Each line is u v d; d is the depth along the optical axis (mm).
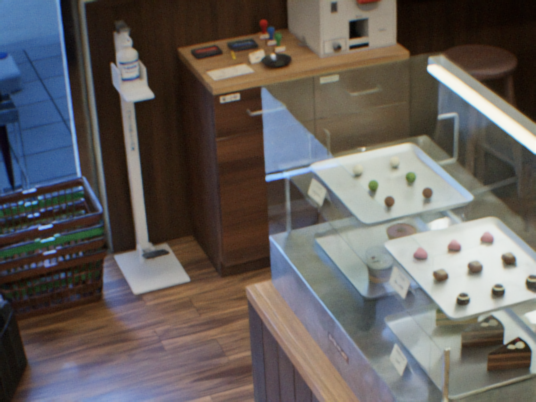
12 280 4322
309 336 2754
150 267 4729
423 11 4816
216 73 4263
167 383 4139
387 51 4401
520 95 5226
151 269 4716
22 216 4539
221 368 4203
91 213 4485
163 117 4613
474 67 4480
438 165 2716
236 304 4525
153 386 4127
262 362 2959
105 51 4373
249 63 4334
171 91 4568
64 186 4544
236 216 4485
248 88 4218
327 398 2569
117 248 4833
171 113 4618
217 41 4525
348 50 4384
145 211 4797
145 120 4589
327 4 4249
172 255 4798
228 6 4475
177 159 4733
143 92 4249
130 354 4281
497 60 4538
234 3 4478
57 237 4304
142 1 4327
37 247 4295
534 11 5023
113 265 4771
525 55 5125
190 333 4378
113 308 4522
